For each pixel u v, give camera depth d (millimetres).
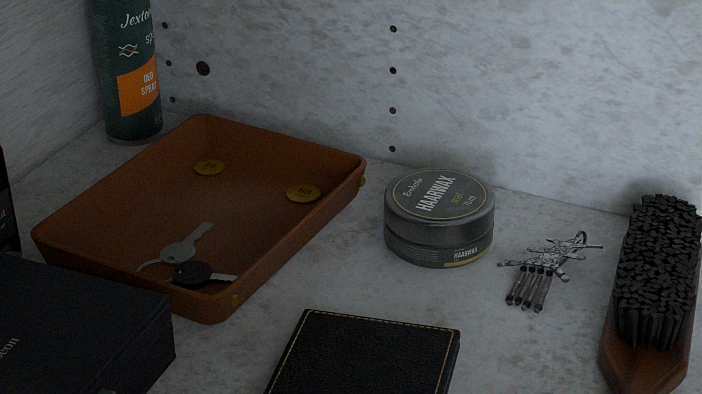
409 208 766
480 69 817
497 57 807
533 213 826
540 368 688
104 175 877
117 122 903
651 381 653
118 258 780
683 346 678
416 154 876
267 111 918
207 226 806
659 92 767
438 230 753
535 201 840
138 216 822
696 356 695
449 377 673
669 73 758
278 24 873
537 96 808
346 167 843
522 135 828
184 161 880
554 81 797
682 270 696
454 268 772
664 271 696
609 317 702
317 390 647
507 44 798
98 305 668
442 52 824
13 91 849
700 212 796
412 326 699
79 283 686
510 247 792
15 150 865
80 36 905
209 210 828
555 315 729
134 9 858
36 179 874
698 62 746
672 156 785
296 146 859
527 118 820
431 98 846
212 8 892
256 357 699
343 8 842
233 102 928
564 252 762
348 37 852
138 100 894
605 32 763
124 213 825
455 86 832
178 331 721
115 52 871
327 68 873
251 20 882
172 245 787
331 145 906
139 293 677
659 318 661
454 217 756
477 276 765
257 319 730
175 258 774
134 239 798
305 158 858
